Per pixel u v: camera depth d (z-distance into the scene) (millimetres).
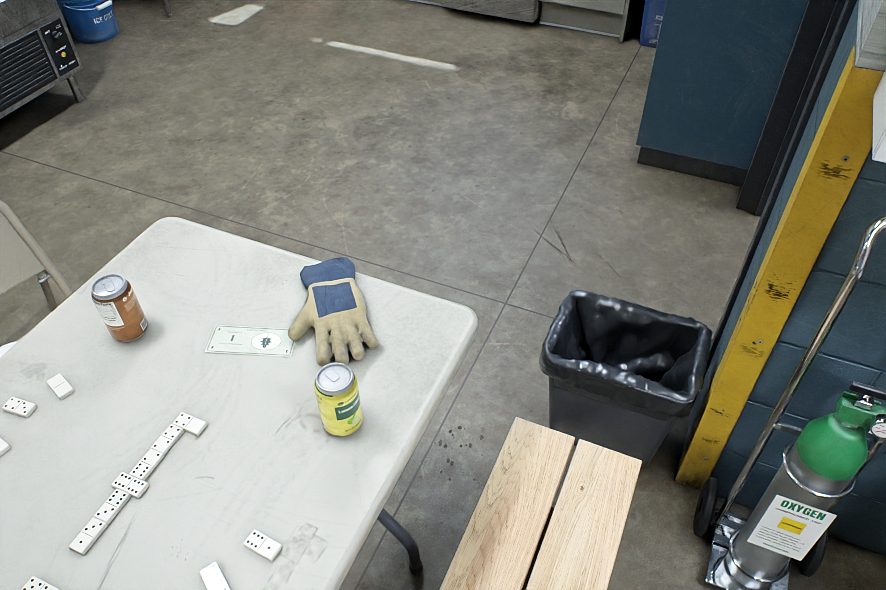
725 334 1759
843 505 1686
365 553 1759
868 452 1372
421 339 1280
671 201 2758
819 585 1695
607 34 3783
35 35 2977
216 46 3726
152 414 1167
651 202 2755
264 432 1140
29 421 1159
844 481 1297
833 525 1749
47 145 3069
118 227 2669
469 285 2433
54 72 3109
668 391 1627
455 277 2462
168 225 1515
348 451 1114
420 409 1170
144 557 994
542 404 2076
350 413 1090
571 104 3282
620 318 1820
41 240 2618
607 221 2674
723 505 1680
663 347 1851
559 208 2732
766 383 1530
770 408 1574
